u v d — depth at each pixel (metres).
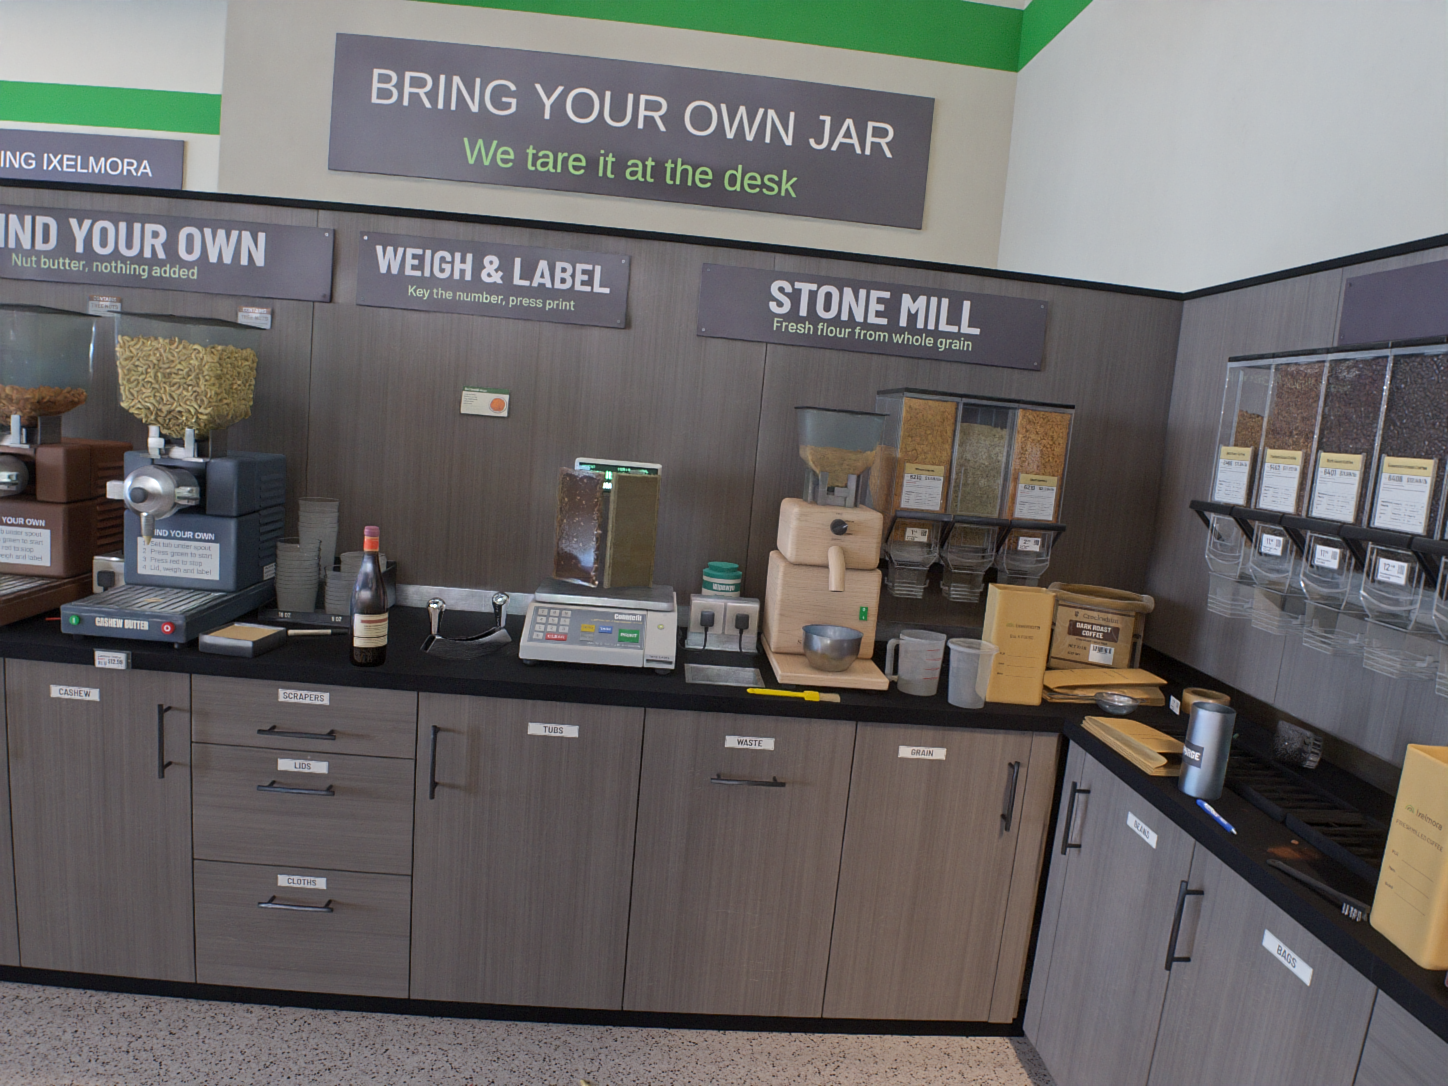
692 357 2.556
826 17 4.187
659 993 2.121
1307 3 2.214
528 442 2.557
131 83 6.452
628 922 2.112
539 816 2.041
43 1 6.322
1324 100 2.142
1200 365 2.523
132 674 1.935
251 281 2.433
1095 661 2.471
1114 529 2.709
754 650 2.434
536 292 2.490
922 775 2.091
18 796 1.954
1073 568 2.717
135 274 2.408
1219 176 2.580
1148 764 1.751
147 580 2.159
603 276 2.497
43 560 2.134
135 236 2.394
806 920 2.121
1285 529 1.626
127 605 1.960
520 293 2.488
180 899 2.011
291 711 1.971
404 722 1.991
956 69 4.262
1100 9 3.421
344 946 2.053
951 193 4.340
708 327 2.535
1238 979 1.413
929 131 4.270
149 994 2.120
